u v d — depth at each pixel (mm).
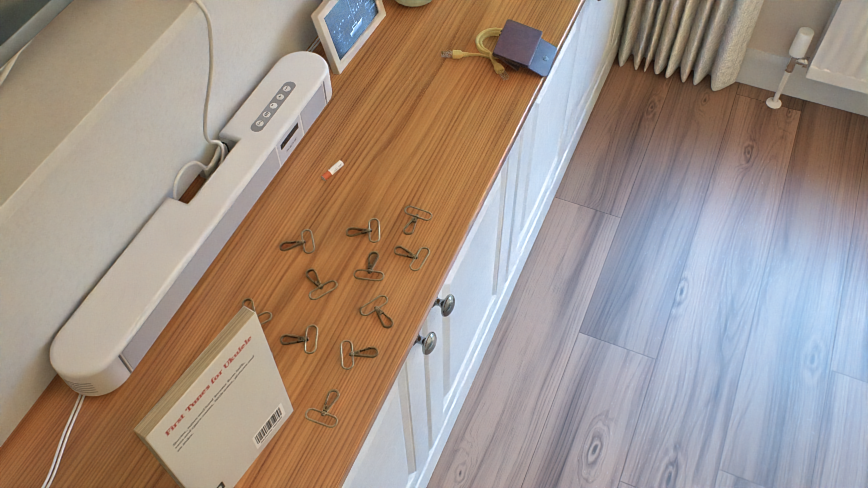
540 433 1803
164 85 1093
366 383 1064
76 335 1031
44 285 997
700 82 2449
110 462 1005
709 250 2089
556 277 2044
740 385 1867
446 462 1767
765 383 1869
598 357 1912
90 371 1002
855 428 1804
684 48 2418
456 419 1825
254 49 1280
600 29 2013
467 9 1506
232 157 1206
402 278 1160
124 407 1047
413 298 1140
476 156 1294
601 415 1827
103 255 1088
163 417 772
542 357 1913
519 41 1399
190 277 1121
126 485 988
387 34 1467
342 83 1394
